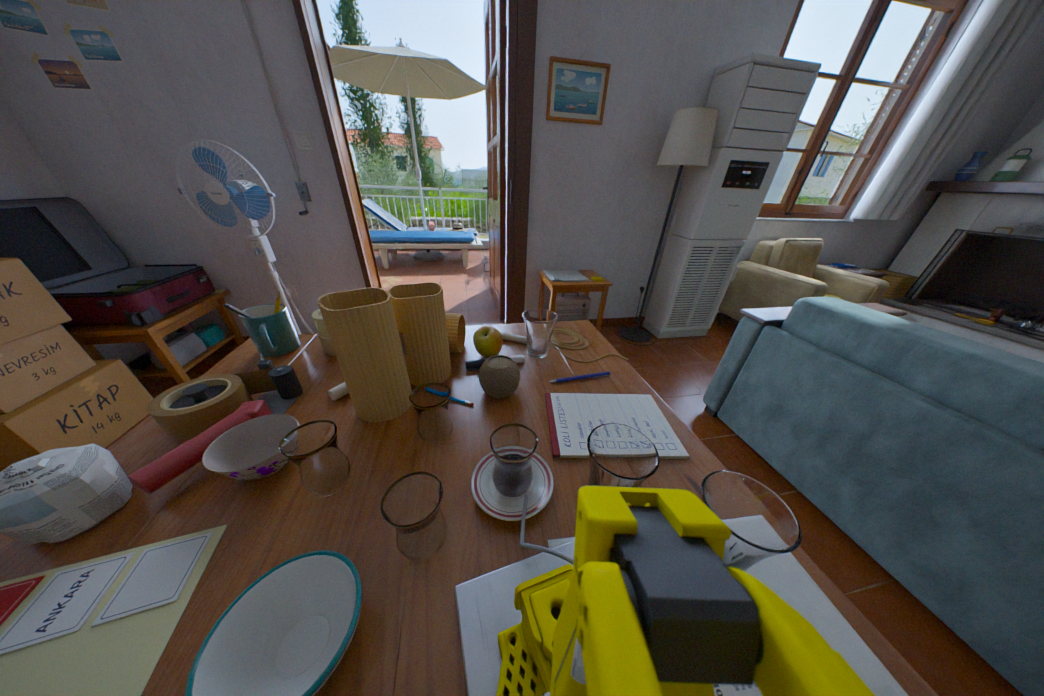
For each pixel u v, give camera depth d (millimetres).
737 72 1602
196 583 284
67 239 1442
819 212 2515
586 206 2050
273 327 606
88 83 1332
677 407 1683
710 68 1770
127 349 1725
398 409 486
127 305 1340
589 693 72
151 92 1383
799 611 284
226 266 1812
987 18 1799
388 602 278
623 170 1975
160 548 307
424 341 515
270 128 1528
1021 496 697
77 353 1260
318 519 341
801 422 1153
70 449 320
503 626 256
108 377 1322
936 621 876
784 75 1595
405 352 529
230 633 230
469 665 234
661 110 1835
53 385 1176
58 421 1150
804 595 296
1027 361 776
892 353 937
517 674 219
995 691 755
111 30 1269
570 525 347
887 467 921
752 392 1346
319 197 1722
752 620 75
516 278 2175
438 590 287
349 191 1721
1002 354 806
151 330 1381
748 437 1381
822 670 65
